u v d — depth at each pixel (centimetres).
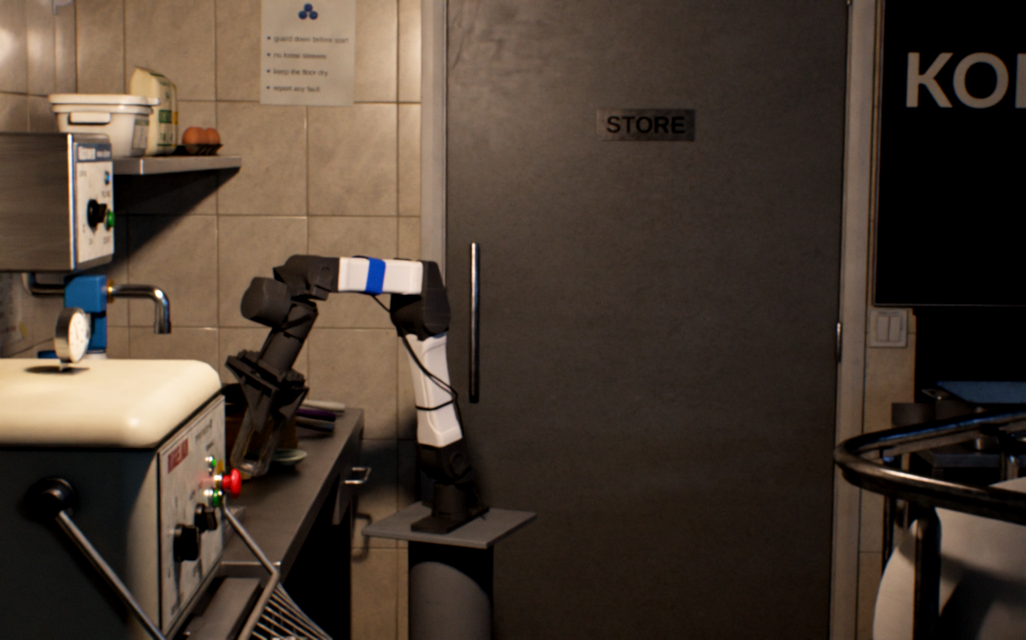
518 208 355.4
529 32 351.3
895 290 355.0
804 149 354.1
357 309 357.5
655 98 352.9
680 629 365.6
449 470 272.8
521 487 362.0
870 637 365.6
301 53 351.3
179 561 173.0
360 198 354.9
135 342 358.3
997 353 357.8
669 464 361.5
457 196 355.1
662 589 364.6
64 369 190.1
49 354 262.6
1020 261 354.4
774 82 352.5
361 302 357.4
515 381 359.5
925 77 350.1
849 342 357.2
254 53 351.5
